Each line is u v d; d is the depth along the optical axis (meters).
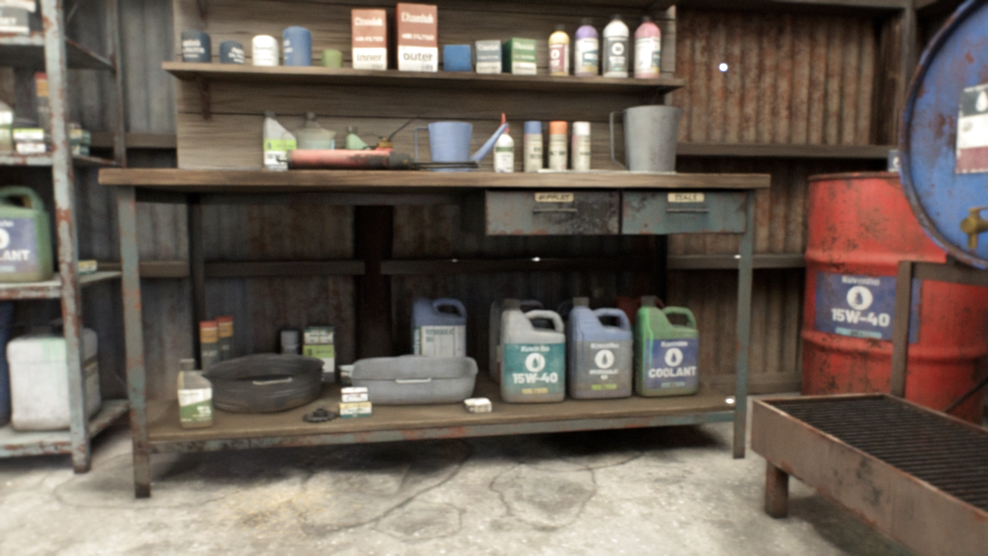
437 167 2.033
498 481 1.891
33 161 1.849
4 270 1.937
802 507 1.722
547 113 2.504
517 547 1.518
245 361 2.229
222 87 2.310
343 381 2.293
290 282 2.584
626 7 2.496
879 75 2.857
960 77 1.459
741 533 1.583
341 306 2.641
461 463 2.028
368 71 2.201
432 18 2.257
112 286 2.486
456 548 1.514
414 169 2.006
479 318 2.732
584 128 2.425
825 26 2.836
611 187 1.910
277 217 2.568
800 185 2.896
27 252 1.941
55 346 2.003
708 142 2.825
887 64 2.805
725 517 1.666
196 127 2.310
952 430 1.510
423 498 1.779
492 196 1.844
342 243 2.617
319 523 1.636
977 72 1.416
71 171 1.887
